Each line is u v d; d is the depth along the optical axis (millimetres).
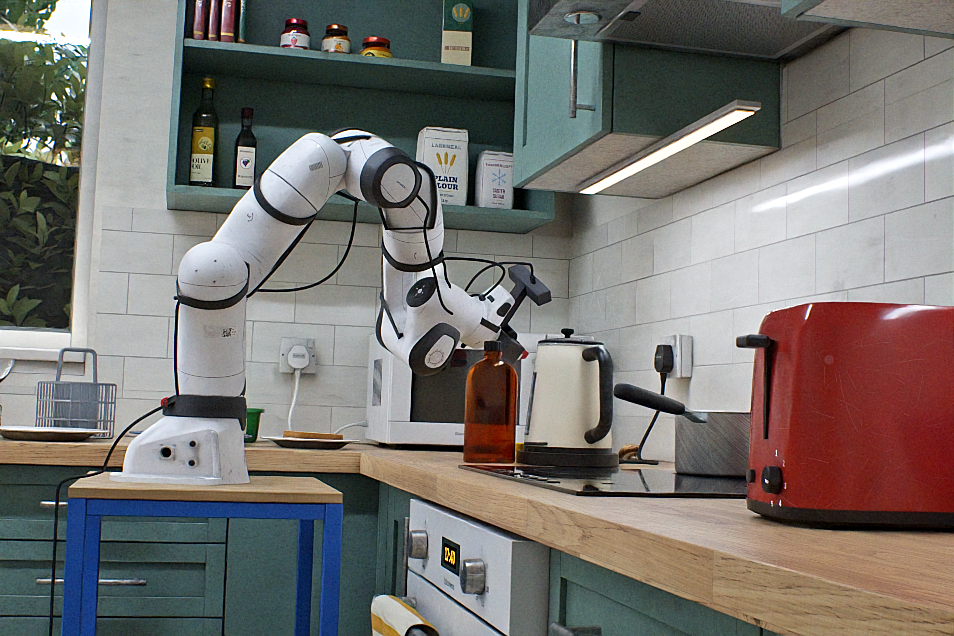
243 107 3040
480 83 3031
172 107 2761
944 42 1643
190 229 3000
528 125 2487
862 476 1012
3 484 2331
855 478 1012
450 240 3151
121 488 1798
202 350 1985
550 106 2340
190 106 3009
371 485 2488
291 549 2442
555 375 2145
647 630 1067
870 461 1014
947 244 1616
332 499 1868
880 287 1770
